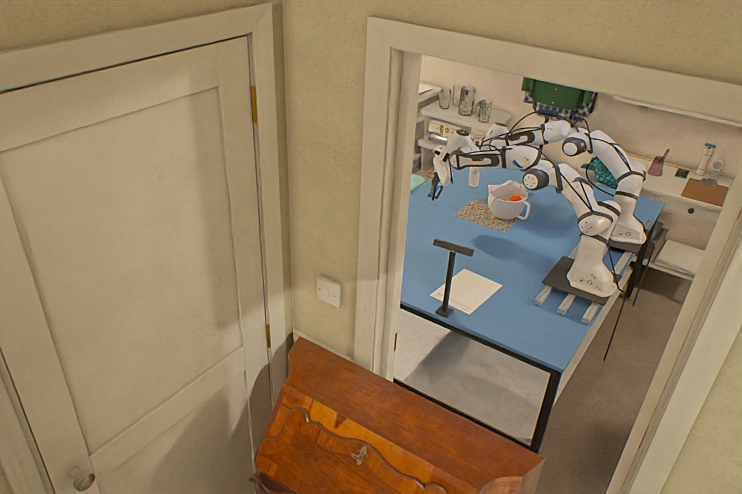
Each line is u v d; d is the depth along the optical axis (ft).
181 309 5.585
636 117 13.434
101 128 4.281
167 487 6.347
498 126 11.061
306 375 6.404
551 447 9.745
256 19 4.998
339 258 6.213
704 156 12.739
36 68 3.698
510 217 11.086
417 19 4.570
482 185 12.392
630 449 5.742
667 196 12.174
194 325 5.808
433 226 10.900
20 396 4.465
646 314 12.805
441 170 10.373
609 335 12.176
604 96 13.639
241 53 5.061
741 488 4.670
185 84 4.705
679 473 4.939
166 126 4.733
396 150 5.392
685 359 4.485
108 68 4.138
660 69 3.739
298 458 6.035
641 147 13.645
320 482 5.894
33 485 4.796
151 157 4.718
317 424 6.001
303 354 6.676
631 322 12.557
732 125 12.420
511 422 9.169
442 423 5.915
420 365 10.150
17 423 4.482
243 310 6.305
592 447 9.774
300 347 6.770
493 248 10.339
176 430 6.139
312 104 5.536
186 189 5.127
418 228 10.820
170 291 5.389
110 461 5.474
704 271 4.634
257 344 6.729
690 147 13.056
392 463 5.666
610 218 8.646
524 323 8.649
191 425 6.313
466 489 5.338
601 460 9.563
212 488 7.055
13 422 4.442
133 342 5.239
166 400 5.836
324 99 5.429
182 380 5.945
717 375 4.393
